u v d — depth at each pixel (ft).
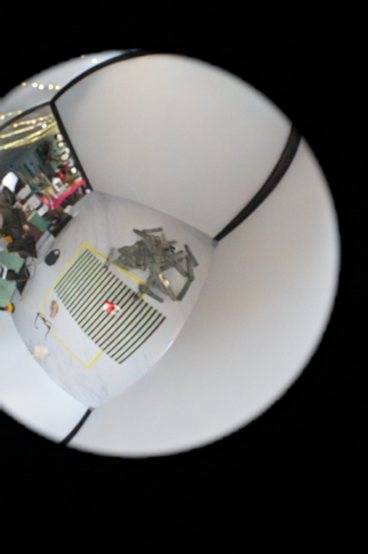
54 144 7.024
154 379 0.637
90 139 1.013
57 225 1.856
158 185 1.390
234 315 0.485
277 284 0.227
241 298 0.510
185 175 1.003
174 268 1.450
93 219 2.005
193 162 0.794
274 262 0.301
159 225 1.769
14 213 0.553
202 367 0.379
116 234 1.786
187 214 1.548
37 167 14.903
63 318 1.288
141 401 0.373
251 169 0.394
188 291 1.298
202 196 1.105
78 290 1.447
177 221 1.769
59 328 1.216
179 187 1.214
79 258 1.666
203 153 0.632
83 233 1.889
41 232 6.186
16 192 0.780
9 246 0.583
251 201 0.629
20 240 0.655
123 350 1.052
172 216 1.814
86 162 1.587
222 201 0.955
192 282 1.338
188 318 1.121
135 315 1.244
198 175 0.897
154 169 1.169
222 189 0.833
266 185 0.342
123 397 0.563
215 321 0.647
